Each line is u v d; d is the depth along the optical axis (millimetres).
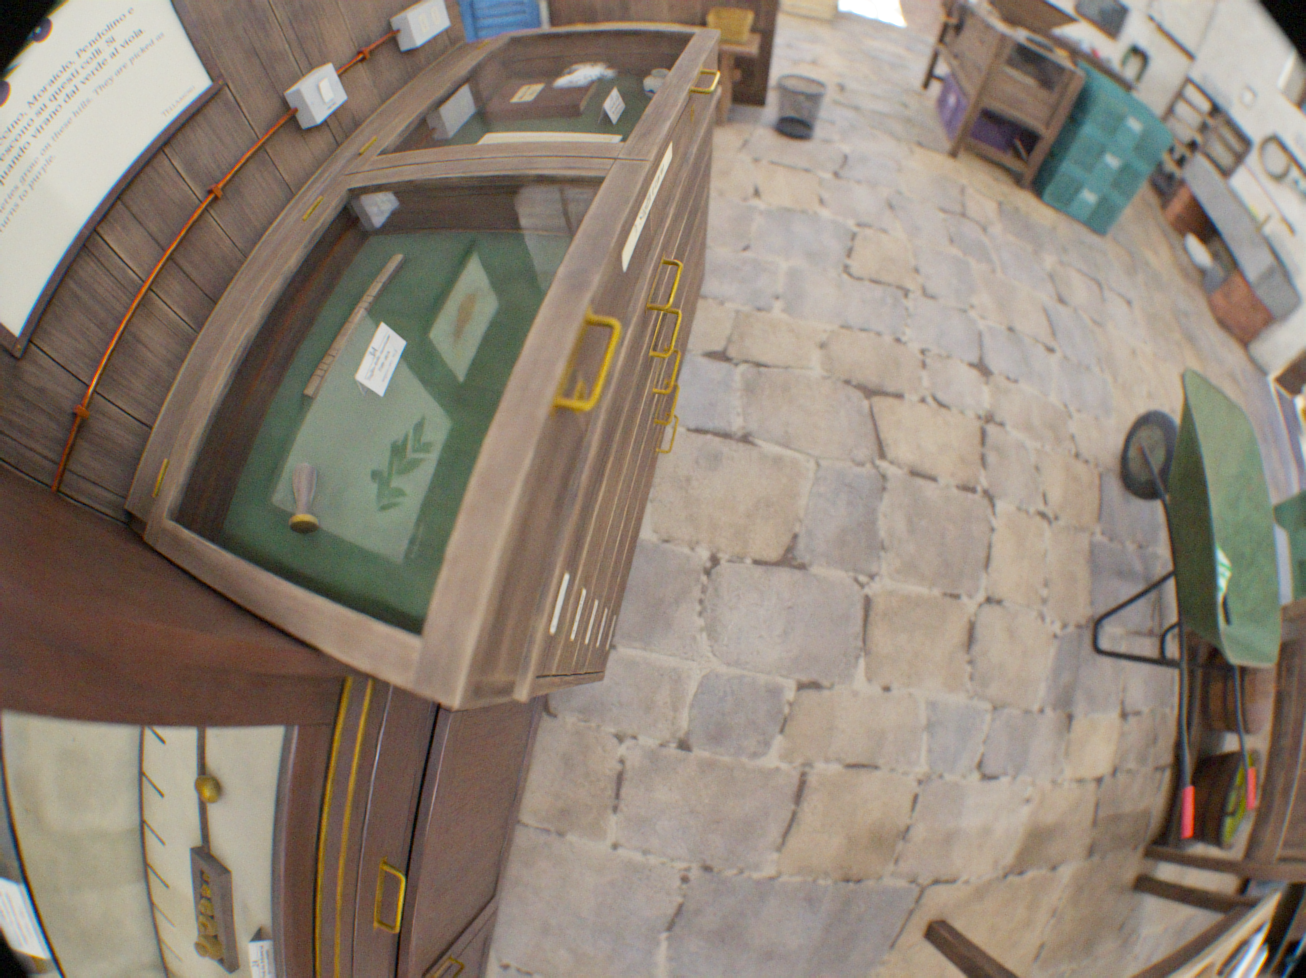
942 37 1751
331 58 457
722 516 1301
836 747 1103
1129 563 1201
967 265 1601
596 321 423
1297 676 427
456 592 343
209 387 423
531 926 960
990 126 1718
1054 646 1144
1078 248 1699
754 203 1698
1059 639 1146
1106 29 1373
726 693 1159
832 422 1380
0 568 65
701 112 733
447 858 606
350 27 446
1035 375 1435
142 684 174
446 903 604
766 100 1930
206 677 235
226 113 336
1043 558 1228
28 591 80
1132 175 1297
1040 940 809
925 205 1720
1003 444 1348
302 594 343
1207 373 1478
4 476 146
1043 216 1765
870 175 1781
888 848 1001
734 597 1232
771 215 1666
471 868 717
